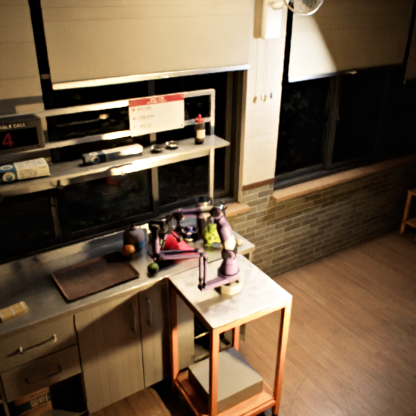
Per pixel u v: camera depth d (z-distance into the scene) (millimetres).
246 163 3318
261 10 2905
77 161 2447
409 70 3883
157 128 2644
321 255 4252
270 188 3550
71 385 2753
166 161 2782
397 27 3602
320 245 4181
